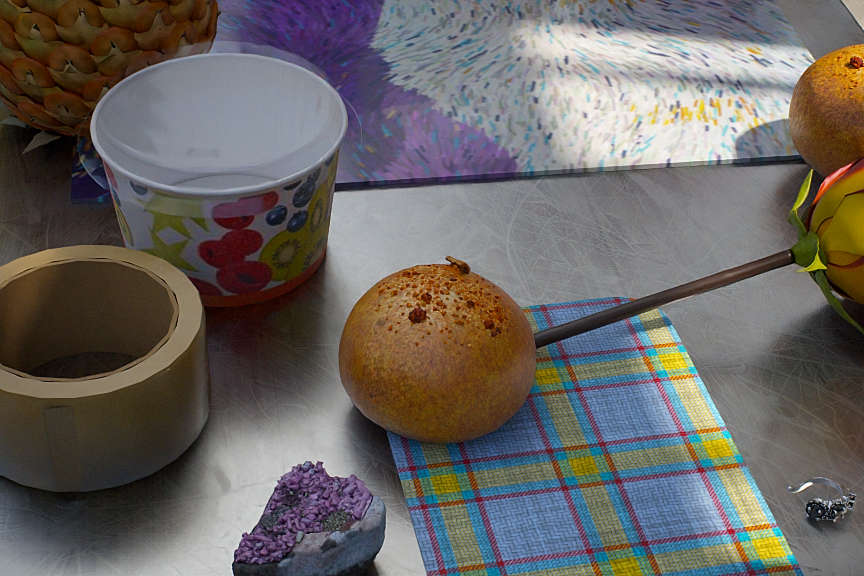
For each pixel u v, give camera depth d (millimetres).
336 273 762
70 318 699
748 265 722
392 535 630
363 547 601
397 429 654
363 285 755
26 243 775
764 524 637
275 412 684
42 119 825
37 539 623
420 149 843
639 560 621
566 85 899
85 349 711
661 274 768
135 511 636
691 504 645
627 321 737
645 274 767
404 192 817
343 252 775
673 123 870
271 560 589
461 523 634
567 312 741
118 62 798
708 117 876
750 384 706
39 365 704
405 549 624
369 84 894
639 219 803
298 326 730
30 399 616
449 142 849
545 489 650
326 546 591
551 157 840
